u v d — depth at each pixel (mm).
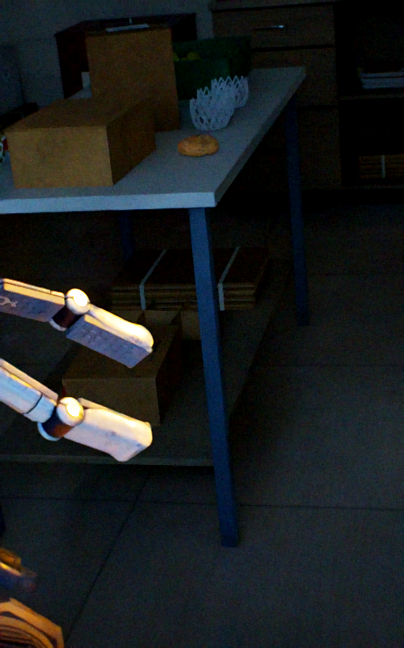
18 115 5315
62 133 2229
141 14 5340
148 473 2829
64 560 2496
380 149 4927
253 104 2901
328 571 2364
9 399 442
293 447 2885
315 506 2609
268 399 3160
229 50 3368
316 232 4554
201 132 2640
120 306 3280
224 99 2673
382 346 3429
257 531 2533
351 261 4184
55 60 5517
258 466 2810
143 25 2691
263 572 2383
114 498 2729
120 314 3063
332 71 4600
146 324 3055
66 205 2206
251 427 3010
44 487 2811
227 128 2655
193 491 2725
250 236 4586
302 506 2614
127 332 491
